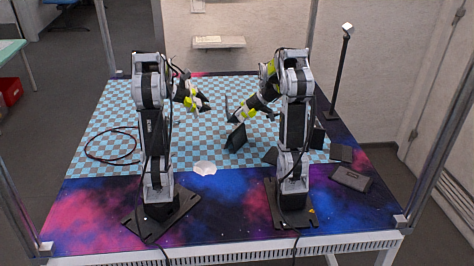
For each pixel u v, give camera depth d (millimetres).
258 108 1192
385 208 1025
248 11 1919
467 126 1868
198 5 1864
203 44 1866
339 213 1007
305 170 937
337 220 984
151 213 959
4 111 2994
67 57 4021
